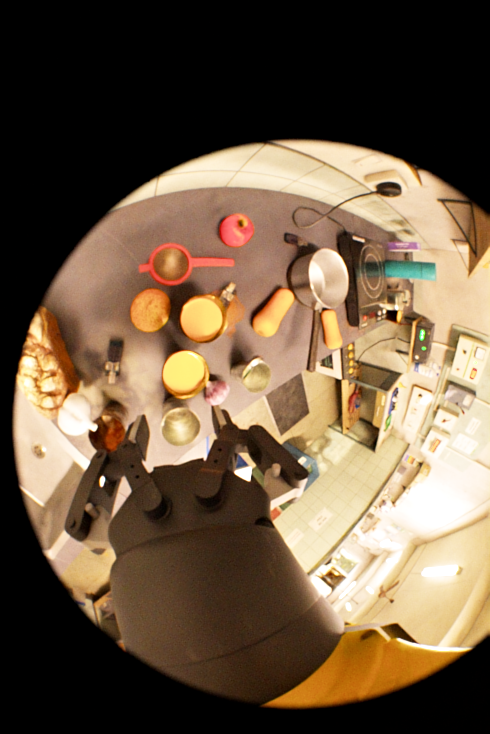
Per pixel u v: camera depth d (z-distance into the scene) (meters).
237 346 0.350
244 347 0.363
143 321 0.177
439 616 0.790
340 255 0.397
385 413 1.550
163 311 0.193
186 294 0.224
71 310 0.081
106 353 0.167
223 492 0.073
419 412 1.609
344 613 3.647
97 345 0.148
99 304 0.119
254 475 1.709
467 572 0.997
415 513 2.730
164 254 0.145
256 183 0.129
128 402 0.230
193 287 0.225
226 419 0.133
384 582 2.989
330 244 0.353
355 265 0.381
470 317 0.741
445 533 2.251
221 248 0.211
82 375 0.143
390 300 0.602
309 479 1.939
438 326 1.003
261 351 0.398
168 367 0.201
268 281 0.316
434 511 2.254
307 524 1.632
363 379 2.028
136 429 0.090
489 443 1.080
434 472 1.898
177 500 0.062
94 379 0.164
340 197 0.214
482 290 0.536
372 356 1.725
